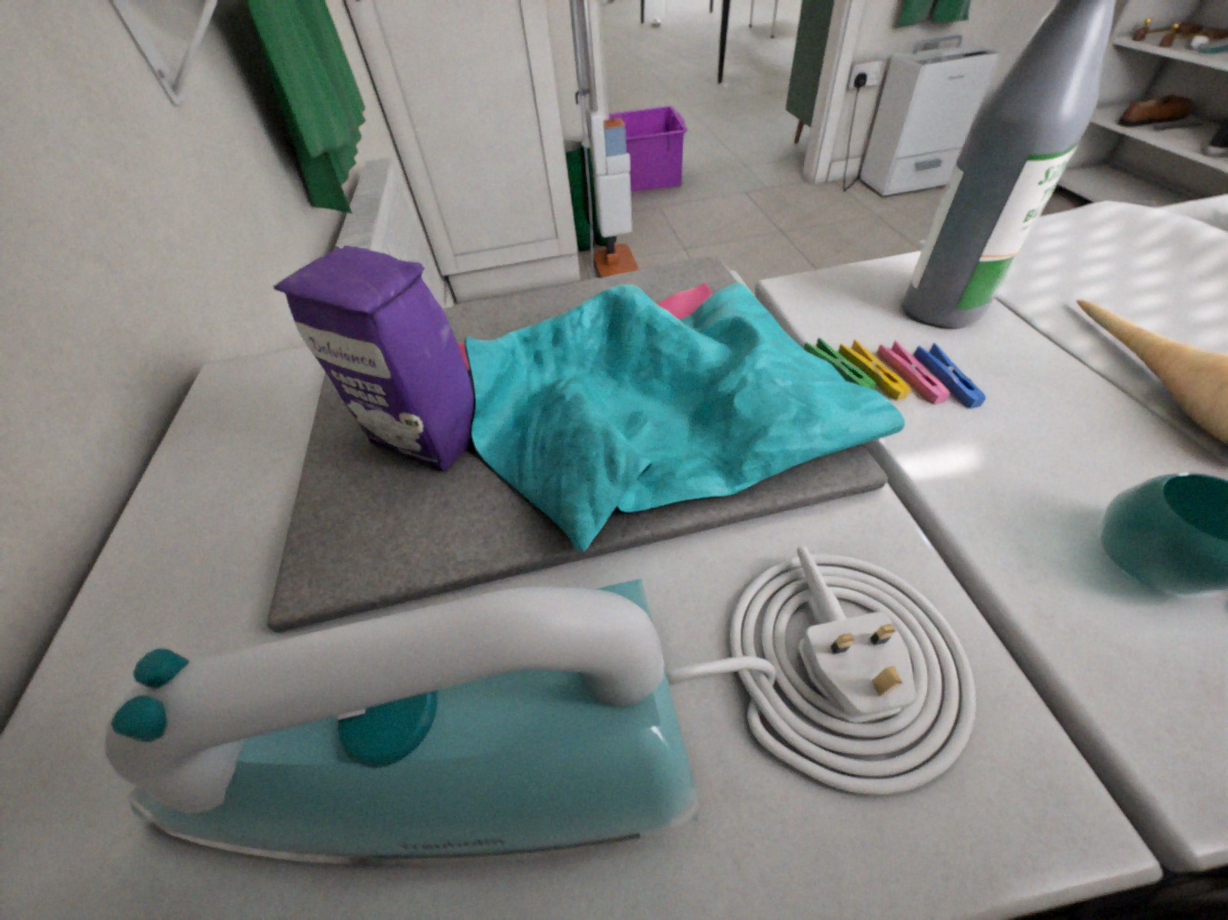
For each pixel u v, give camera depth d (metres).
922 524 0.368
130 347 0.486
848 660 0.274
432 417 0.366
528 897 0.242
